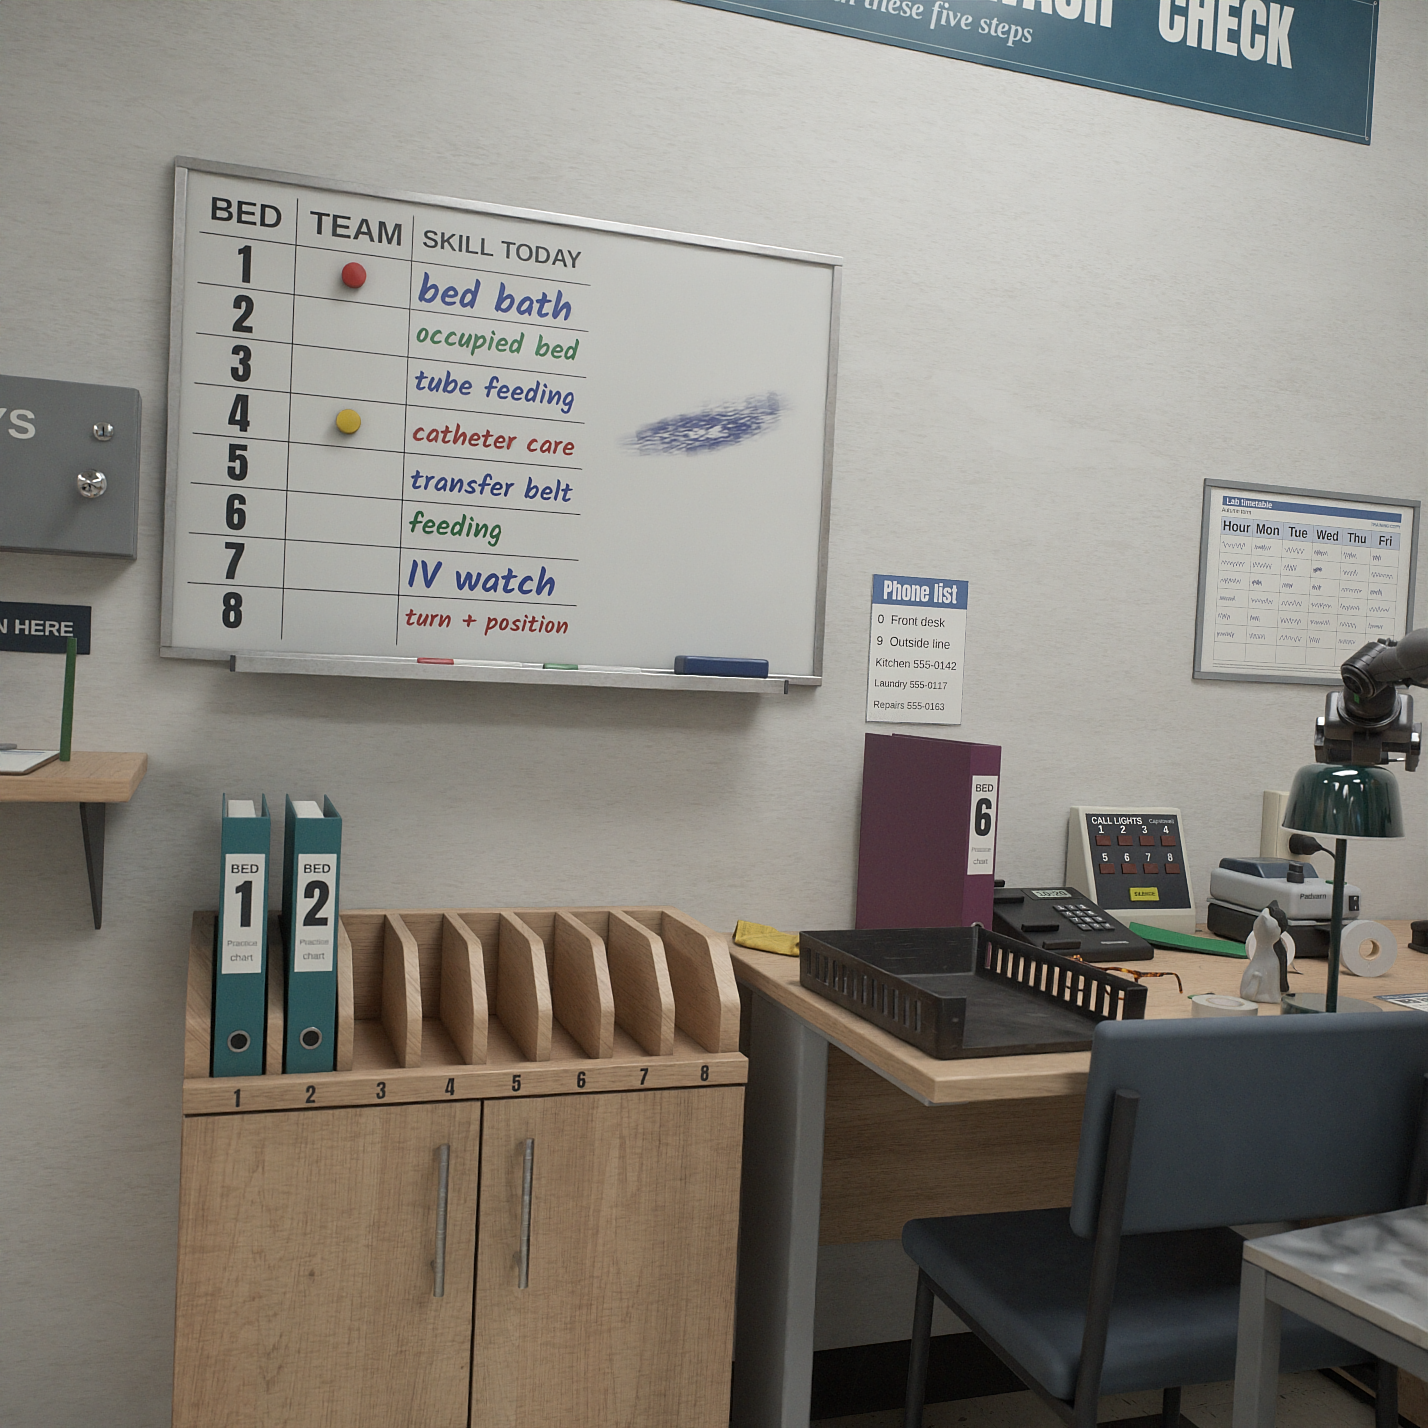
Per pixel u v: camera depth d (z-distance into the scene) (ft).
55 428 5.412
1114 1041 4.395
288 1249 5.057
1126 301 7.286
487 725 6.307
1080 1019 5.234
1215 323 7.471
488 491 6.213
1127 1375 4.621
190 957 5.178
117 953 5.849
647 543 6.462
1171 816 7.375
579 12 6.289
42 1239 5.808
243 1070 5.071
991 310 7.033
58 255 5.652
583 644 6.386
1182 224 7.375
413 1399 5.231
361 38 5.991
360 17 5.986
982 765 6.094
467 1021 5.473
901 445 6.907
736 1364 6.353
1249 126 7.482
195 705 5.902
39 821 5.729
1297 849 7.565
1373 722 5.444
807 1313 5.846
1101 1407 7.219
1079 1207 4.495
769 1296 6.010
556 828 6.433
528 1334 5.364
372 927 6.046
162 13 5.734
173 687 5.871
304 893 5.110
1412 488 7.957
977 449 7.045
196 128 5.796
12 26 5.560
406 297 6.058
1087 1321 4.473
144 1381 5.965
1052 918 6.629
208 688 5.916
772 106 6.606
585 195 6.337
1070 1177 6.779
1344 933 6.366
